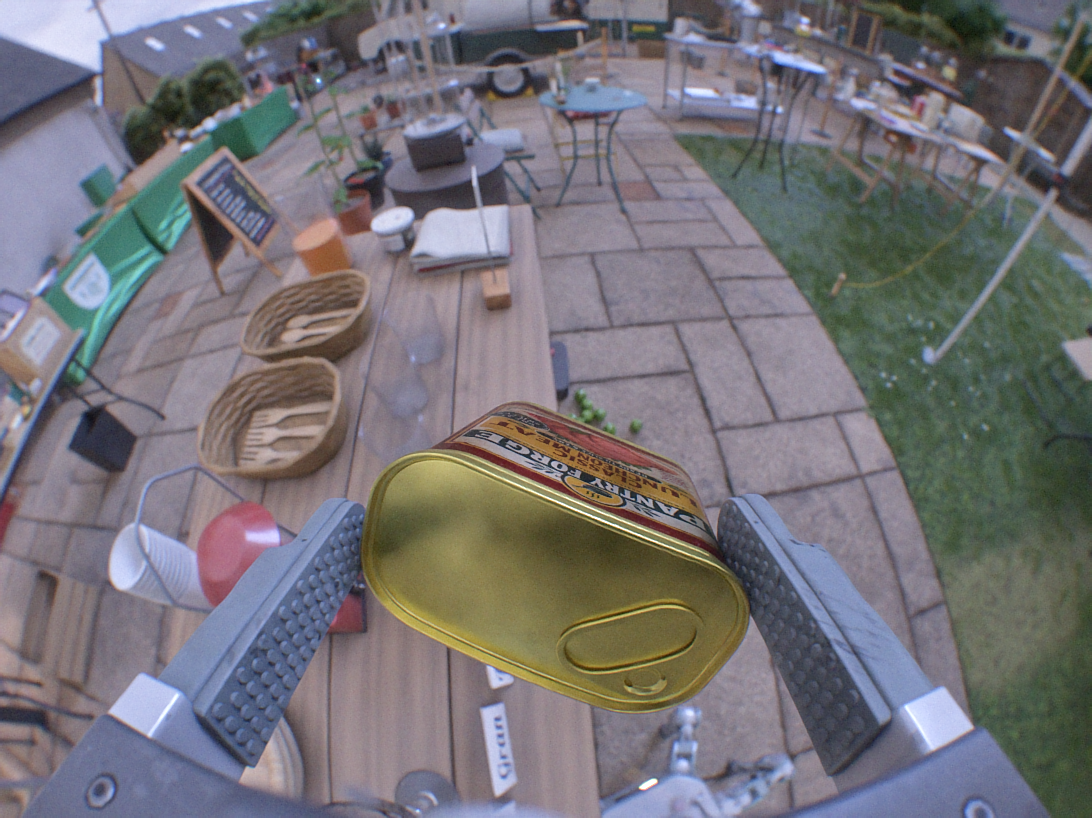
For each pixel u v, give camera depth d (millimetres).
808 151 3030
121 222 2508
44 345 1030
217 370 1981
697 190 2553
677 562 86
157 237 3036
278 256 2613
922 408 1418
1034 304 1753
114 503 1521
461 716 352
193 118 4946
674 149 3011
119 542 314
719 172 2723
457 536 97
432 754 329
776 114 3790
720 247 2150
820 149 3089
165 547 338
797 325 1761
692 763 705
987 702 690
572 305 1942
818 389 1546
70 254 2287
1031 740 525
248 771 276
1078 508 934
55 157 2684
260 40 8418
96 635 1102
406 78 4308
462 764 322
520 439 120
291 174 3736
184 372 2021
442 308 699
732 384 1604
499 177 1337
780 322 1779
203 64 4270
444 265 748
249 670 53
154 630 1149
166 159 3034
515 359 615
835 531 1205
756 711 928
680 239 2204
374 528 103
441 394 591
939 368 1530
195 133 4098
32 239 2633
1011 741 563
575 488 100
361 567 103
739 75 5156
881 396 1485
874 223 2270
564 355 1640
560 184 2698
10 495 1609
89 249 2175
